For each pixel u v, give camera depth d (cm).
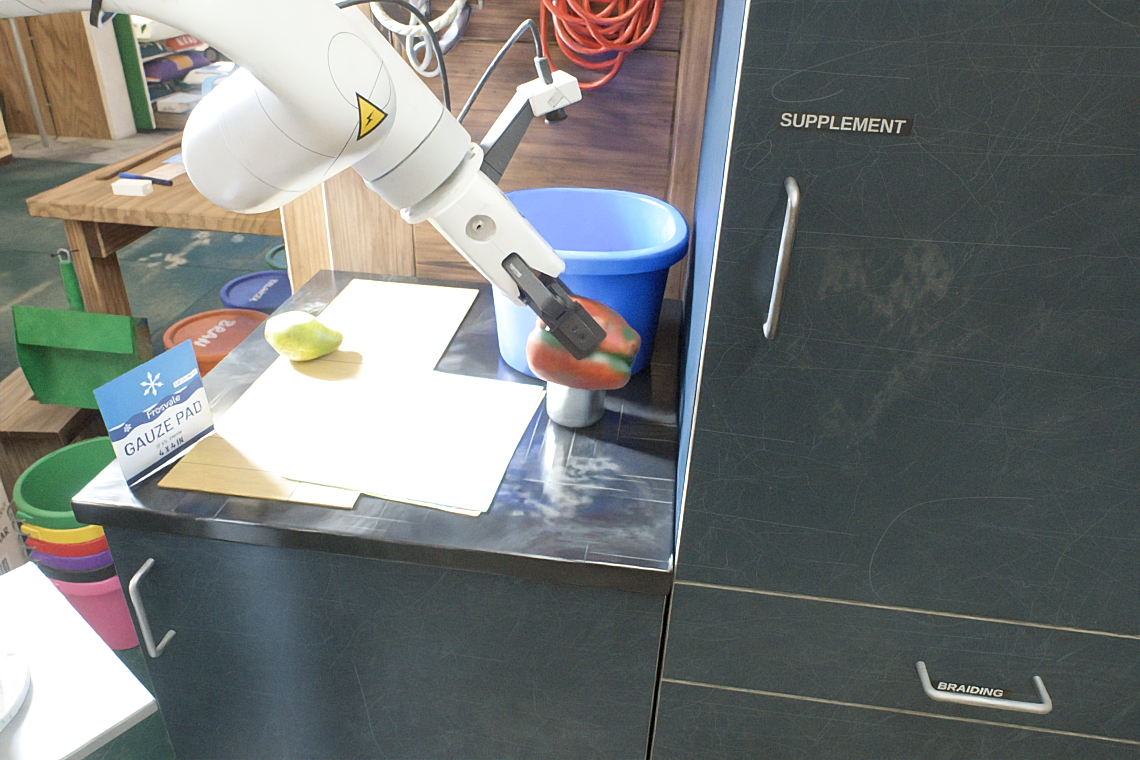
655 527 77.7
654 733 84.9
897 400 62.5
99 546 154.5
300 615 84.3
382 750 93.5
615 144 115.4
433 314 116.5
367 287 124.1
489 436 89.9
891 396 62.4
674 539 78.8
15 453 194.9
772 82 52.7
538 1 107.6
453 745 91.3
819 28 50.8
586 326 62.2
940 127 52.6
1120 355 58.3
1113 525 65.2
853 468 65.9
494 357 106.5
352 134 43.2
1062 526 65.9
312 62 40.9
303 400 95.1
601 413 92.4
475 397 96.9
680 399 97.5
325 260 135.0
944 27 49.8
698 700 81.5
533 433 91.1
